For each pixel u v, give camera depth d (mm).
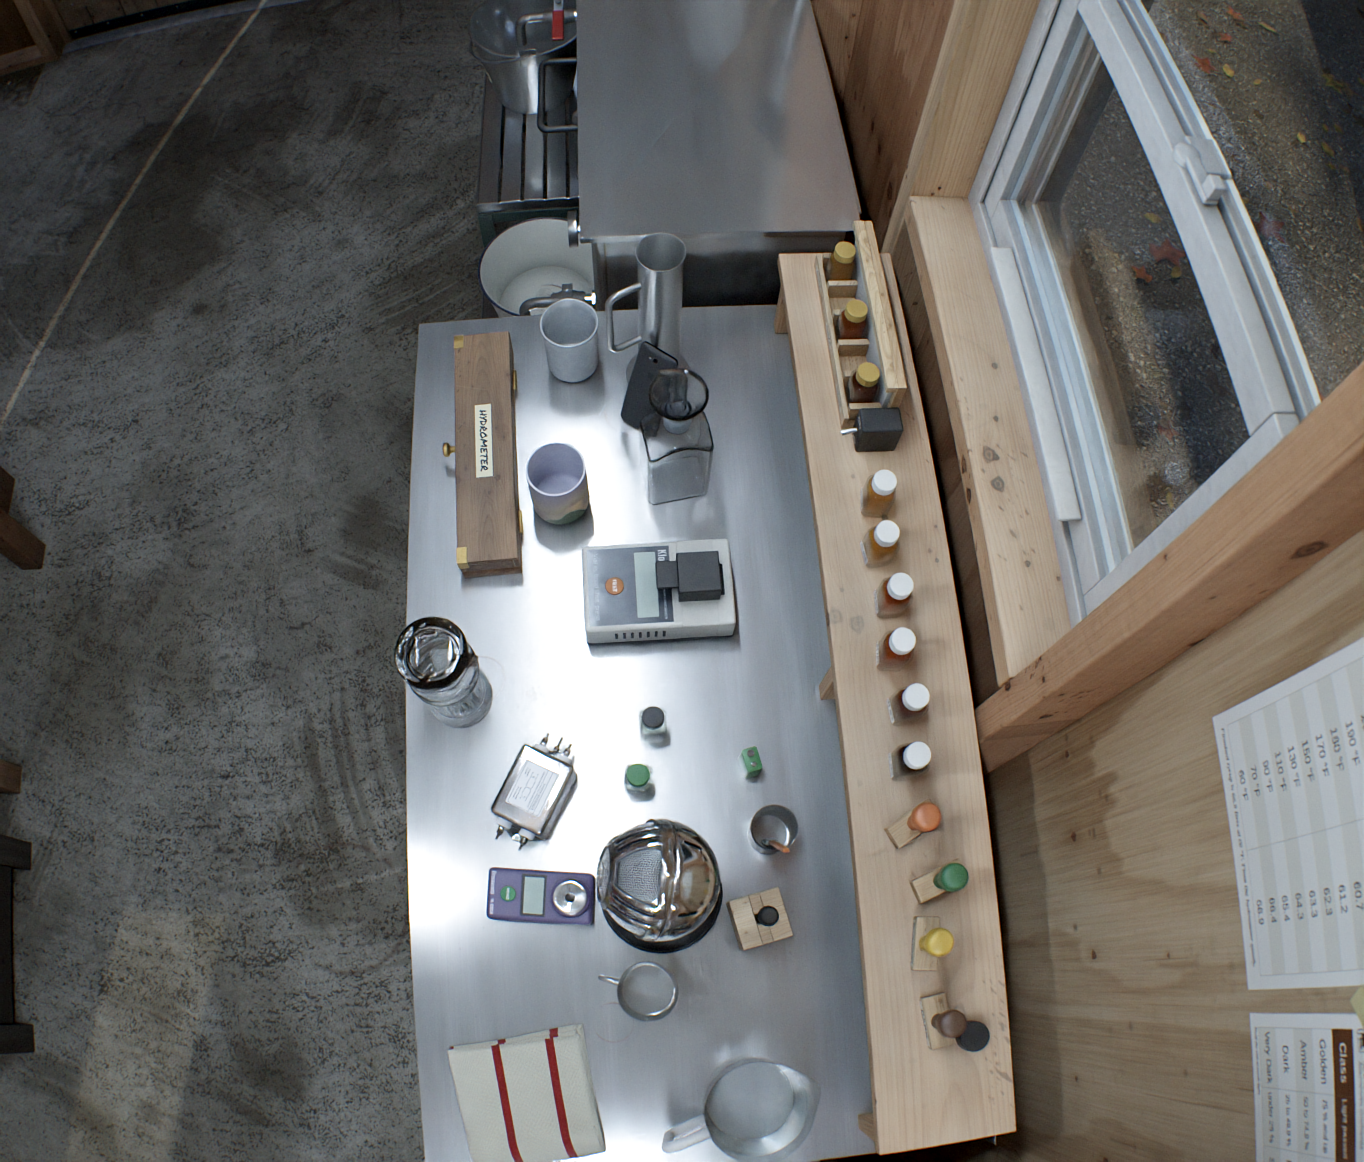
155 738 2039
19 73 2804
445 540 1256
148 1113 1747
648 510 1278
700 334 1372
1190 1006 742
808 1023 1068
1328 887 565
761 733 1184
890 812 1002
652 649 1216
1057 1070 1021
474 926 1095
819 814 1153
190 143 2647
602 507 1278
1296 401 621
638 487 1289
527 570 1246
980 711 1051
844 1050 1057
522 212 2077
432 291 2455
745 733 1184
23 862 1885
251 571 2183
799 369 1178
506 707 1185
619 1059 1048
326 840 1984
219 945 1891
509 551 1200
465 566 1203
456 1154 1000
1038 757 1108
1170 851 797
